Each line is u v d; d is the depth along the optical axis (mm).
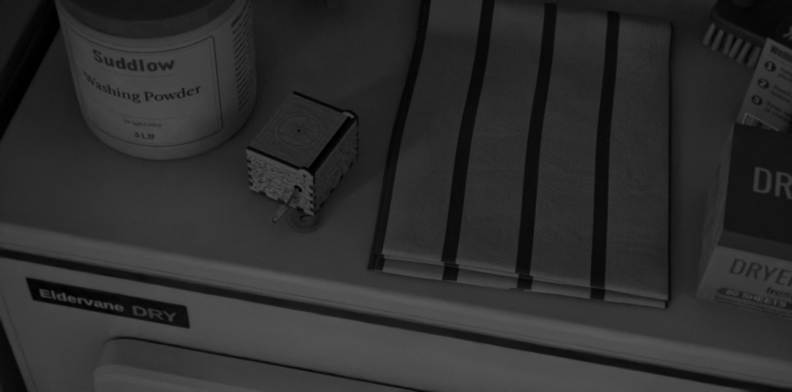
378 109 908
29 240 832
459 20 957
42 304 906
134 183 856
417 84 915
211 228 833
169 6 774
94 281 868
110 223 833
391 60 941
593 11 964
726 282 788
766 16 938
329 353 883
